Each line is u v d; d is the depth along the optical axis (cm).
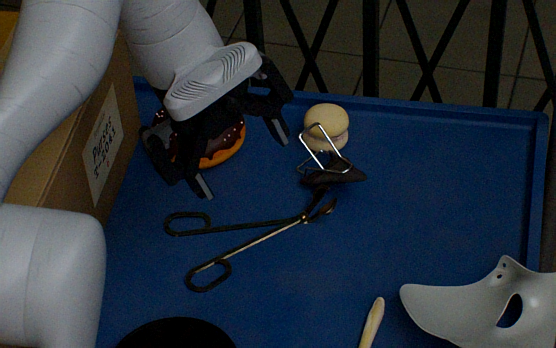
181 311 112.8
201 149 107.4
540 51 153.7
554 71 239.4
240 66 97.8
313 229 119.8
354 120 131.8
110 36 85.4
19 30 83.6
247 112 108.1
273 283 114.8
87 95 84.6
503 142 127.9
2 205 76.7
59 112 82.6
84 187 113.8
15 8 264.8
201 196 111.6
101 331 111.5
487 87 160.7
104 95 117.7
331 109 126.7
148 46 98.0
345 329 110.2
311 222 120.4
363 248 117.6
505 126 129.6
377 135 129.8
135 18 95.8
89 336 76.7
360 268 115.7
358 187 123.9
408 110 131.1
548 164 130.6
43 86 81.1
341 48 248.5
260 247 118.4
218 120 107.5
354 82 240.1
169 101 96.8
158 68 99.5
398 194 122.9
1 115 79.5
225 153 125.7
